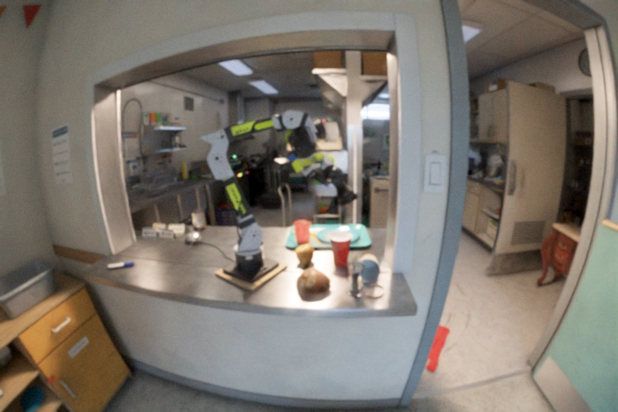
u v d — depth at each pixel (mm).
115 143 871
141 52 637
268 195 5247
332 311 615
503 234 2066
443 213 728
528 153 1838
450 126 658
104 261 801
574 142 2813
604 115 591
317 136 762
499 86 2550
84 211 845
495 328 1454
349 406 1010
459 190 693
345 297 663
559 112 1677
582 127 2712
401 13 577
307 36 648
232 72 3614
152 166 2796
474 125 3370
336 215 2983
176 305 915
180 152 3434
